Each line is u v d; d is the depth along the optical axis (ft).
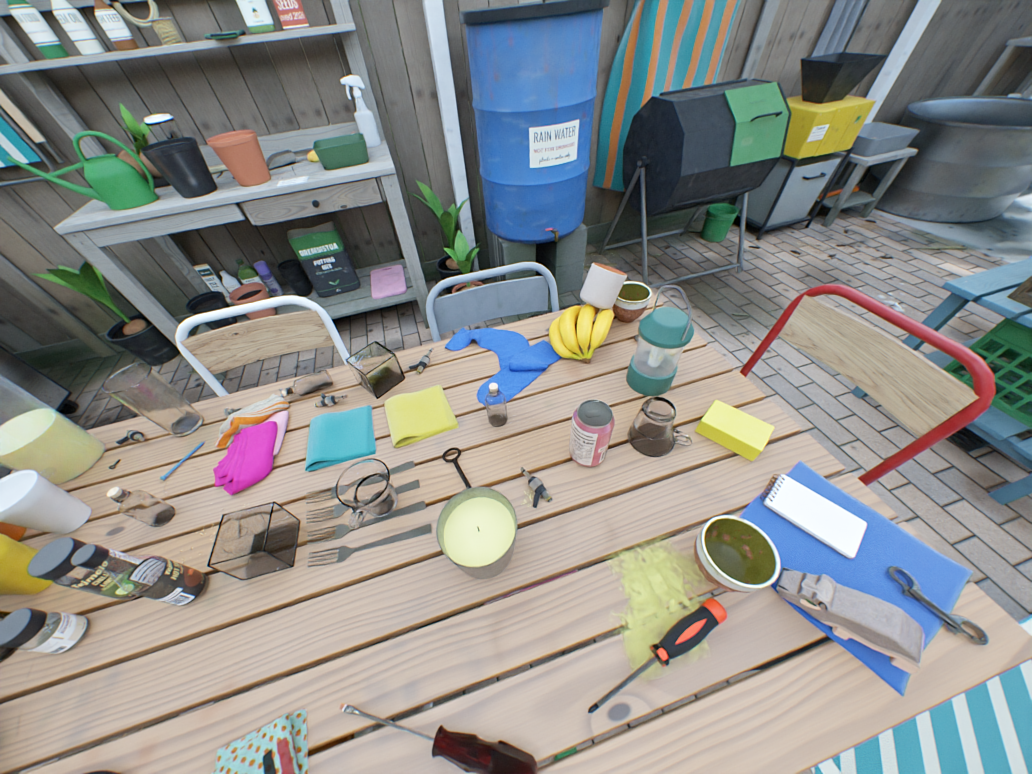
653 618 1.513
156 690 1.486
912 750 2.798
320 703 1.415
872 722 1.259
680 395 2.313
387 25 5.189
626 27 5.792
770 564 1.438
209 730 1.387
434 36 5.116
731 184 6.074
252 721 1.395
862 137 7.363
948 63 8.174
